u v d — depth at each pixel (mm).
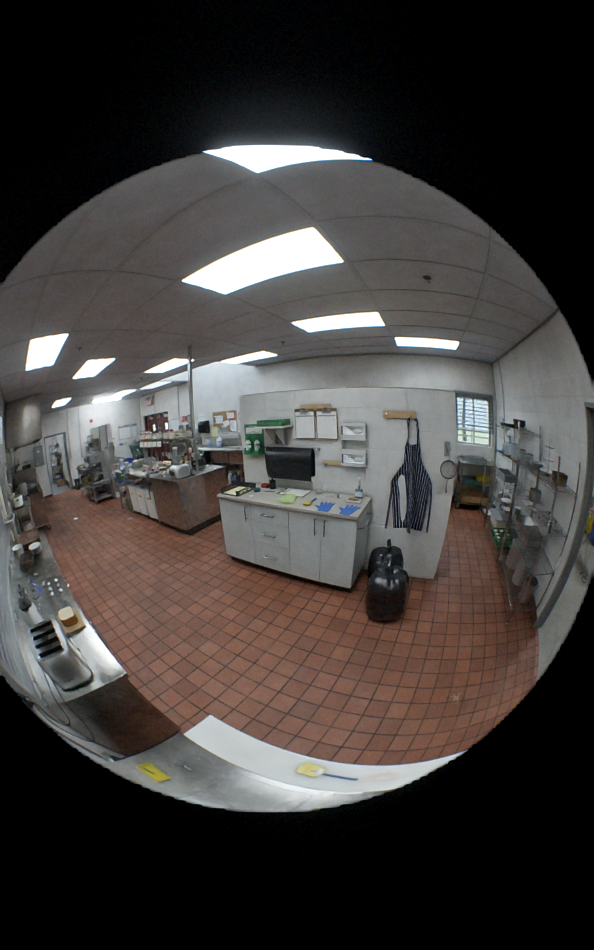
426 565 2362
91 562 2971
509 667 632
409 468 2261
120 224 466
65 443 7010
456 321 1969
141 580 2717
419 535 2360
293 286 1878
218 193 472
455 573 2302
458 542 2930
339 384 5326
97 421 8048
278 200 598
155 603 2325
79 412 7270
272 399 2926
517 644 810
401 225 631
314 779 223
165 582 2724
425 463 2186
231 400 6995
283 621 2124
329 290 1934
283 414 2901
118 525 4353
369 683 1277
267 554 2811
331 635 1880
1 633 255
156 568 3011
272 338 3780
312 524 2412
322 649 1732
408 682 1159
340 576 2376
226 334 3334
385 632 1781
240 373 6619
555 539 988
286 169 272
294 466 2868
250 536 2879
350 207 593
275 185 441
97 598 2220
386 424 2318
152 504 4340
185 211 585
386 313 2362
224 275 1552
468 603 1751
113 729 434
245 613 2255
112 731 418
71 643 592
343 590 2475
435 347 3388
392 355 4500
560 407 869
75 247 423
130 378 5269
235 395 6882
